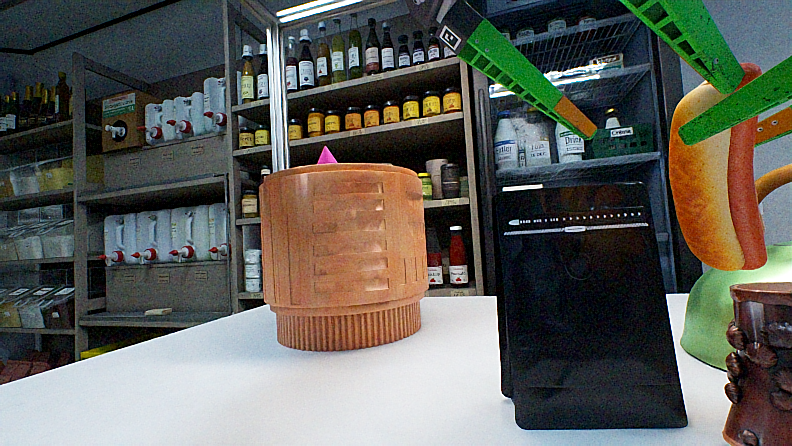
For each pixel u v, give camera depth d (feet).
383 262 1.693
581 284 0.926
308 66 4.587
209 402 1.183
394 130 4.158
